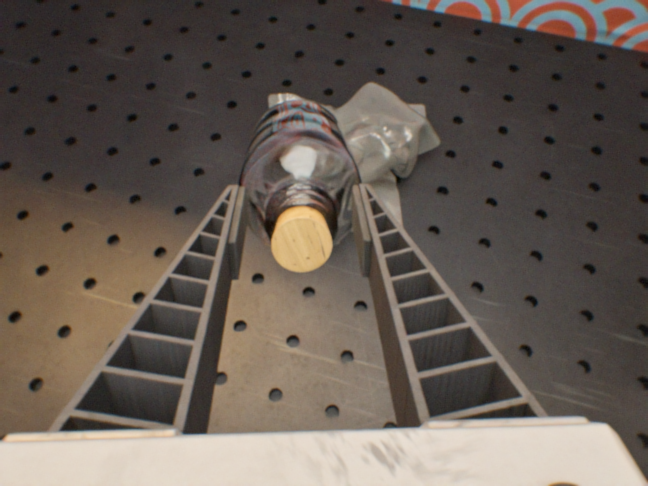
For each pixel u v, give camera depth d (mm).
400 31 686
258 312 506
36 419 460
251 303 511
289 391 472
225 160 590
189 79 646
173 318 108
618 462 50
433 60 662
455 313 108
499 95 635
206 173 581
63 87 640
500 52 668
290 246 134
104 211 558
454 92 637
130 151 595
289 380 476
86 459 50
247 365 483
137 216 556
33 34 682
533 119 618
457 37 681
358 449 51
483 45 674
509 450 51
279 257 135
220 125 613
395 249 137
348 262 531
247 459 50
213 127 611
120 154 593
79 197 567
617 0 625
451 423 78
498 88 640
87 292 516
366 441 52
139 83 643
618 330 499
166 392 90
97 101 629
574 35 678
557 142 602
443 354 103
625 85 643
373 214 153
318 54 666
